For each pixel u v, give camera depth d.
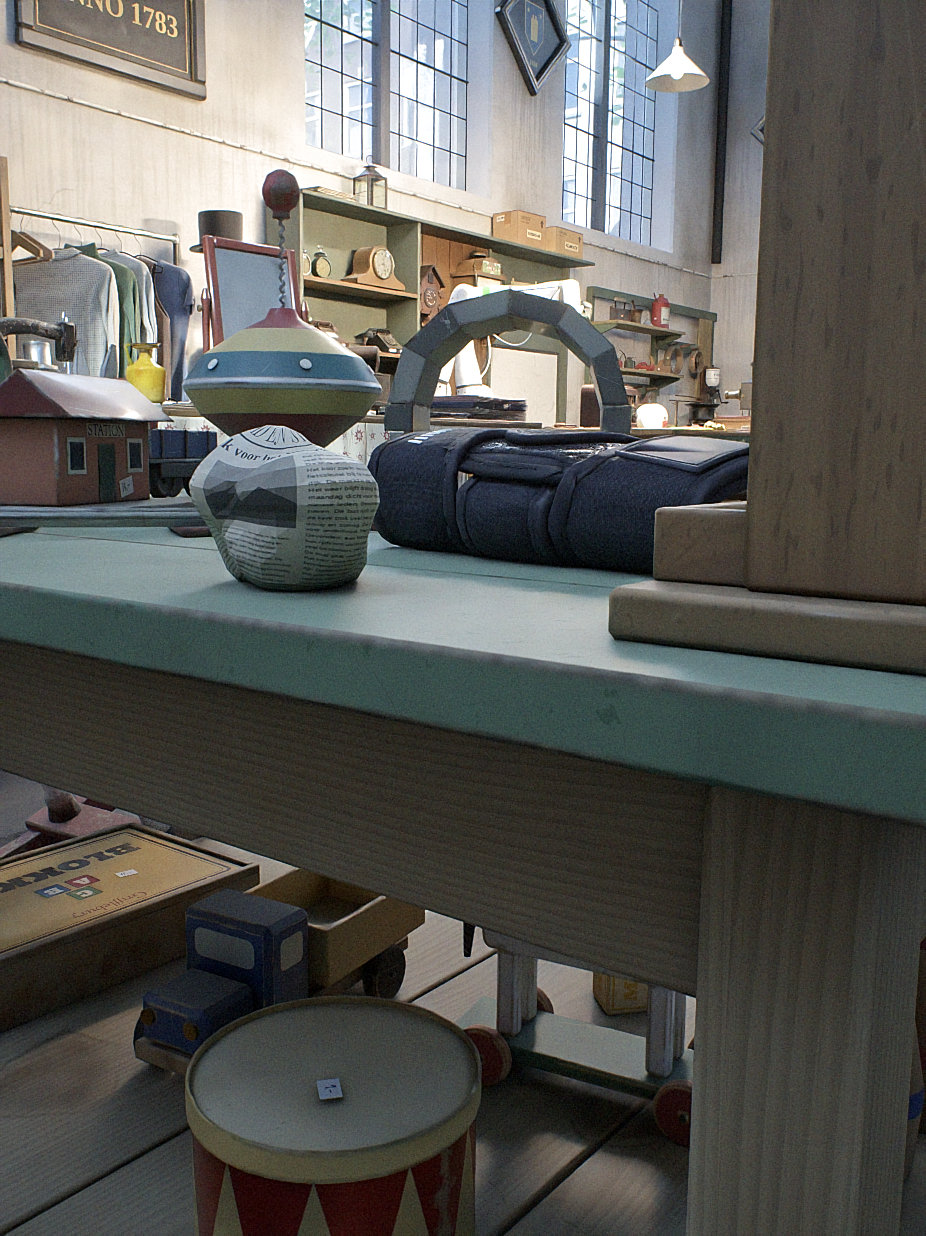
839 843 0.271
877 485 0.271
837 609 0.267
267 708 0.409
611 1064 0.800
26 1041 0.880
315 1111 0.588
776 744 0.236
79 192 4.896
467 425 3.595
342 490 0.375
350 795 0.388
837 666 0.268
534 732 0.274
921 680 0.253
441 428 3.496
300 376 0.853
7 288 4.223
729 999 0.294
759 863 0.284
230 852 1.293
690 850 0.310
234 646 0.337
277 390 0.851
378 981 0.930
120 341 4.655
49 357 2.930
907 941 0.294
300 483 0.373
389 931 0.935
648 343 8.845
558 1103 0.804
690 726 0.248
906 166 0.259
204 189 5.407
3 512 0.613
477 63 7.080
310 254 5.937
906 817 0.221
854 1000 0.273
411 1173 0.567
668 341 8.739
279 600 0.373
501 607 0.362
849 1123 0.278
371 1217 0.560
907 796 0.221
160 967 1.007
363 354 3.347
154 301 4.778
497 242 6.806
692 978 0.314
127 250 5.110
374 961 0.932
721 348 9.577
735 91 9.264
